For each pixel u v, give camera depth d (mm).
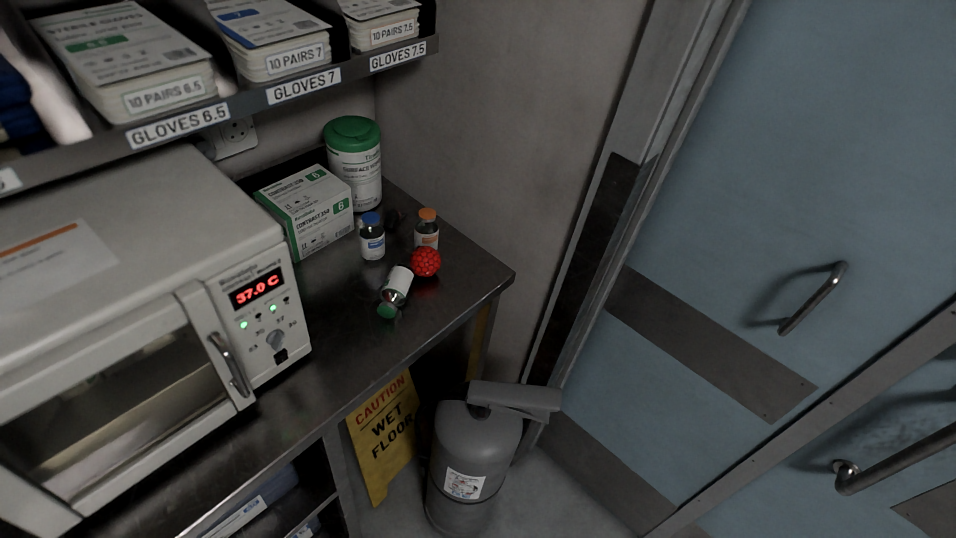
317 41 680
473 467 1036
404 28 778
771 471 1004
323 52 693
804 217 722
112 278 514
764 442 980
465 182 1066
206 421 659
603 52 703
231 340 642
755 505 1083
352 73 735
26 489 504
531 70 803
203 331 564
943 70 547
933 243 631
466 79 914
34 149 508
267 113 962
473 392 986
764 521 1088
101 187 608
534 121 851
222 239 569
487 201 1046
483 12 813
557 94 791
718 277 870
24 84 498
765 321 848
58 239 542
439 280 957
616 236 869
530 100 835
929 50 547
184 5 621
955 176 584
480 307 950
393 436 1429
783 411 911
